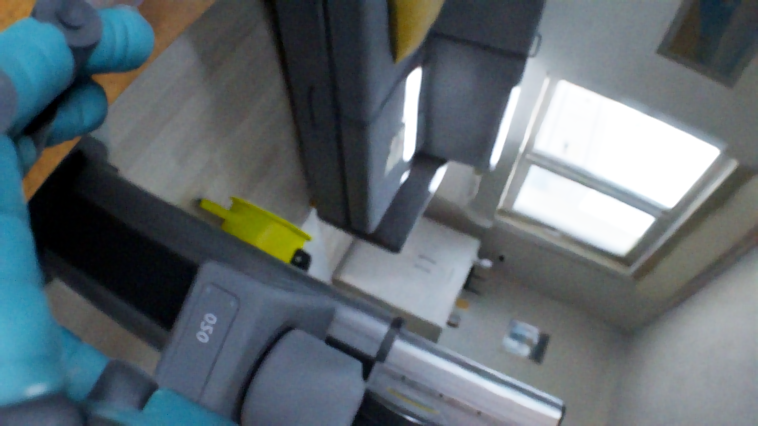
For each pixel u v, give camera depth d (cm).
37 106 5.8
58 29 6.0
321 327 66.4
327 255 343.7
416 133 270.5
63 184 80.7
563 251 357.6
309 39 156.9
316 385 46.9
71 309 124.8
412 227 266.0
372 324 69.8
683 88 206.4
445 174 331.7
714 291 275.9
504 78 217.9
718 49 180.0
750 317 221.5
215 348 42.5
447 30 205.0
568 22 211.0
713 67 187.9
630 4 187.8
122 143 122.4
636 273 337.1
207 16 133.0
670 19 181.4
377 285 367.8
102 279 76.9
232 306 43.1
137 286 75.7
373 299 371.3
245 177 195.1
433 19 162.8
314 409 46.4
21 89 5.3
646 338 359.8
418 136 272.1
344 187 230.1
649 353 340.9
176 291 74.5
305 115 195.1
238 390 45.5
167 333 73.4
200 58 138.7
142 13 29.3
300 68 171.7
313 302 58.9
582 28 209.8
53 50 5.8
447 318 362.6
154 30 31.1
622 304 382.9
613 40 206.5
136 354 165.1
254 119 183.4
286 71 190.5
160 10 30.7
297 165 238.0
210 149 164.0
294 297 52.1
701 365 254.4
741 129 205.0
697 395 243.6
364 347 69.1
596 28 206.1
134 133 125.4
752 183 216.1
